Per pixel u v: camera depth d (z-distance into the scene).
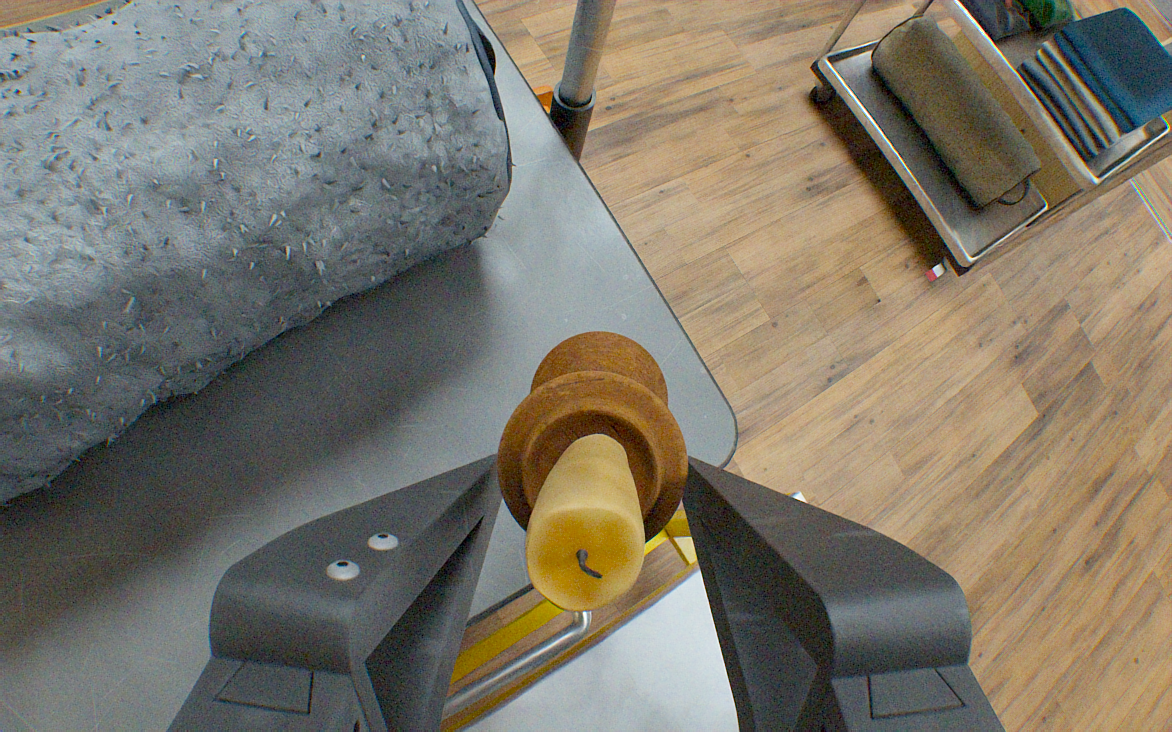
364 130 0.254
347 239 0.275
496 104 0.290
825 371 1.317
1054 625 1.252
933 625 0.067
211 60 0.218
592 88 0.454
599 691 0.485
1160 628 1.313
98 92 0.204
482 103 0.281
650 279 0.445
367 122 0.255
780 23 1.627
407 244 0.312
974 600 1.230
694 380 0.428
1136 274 1.677
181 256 0.228
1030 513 1.326
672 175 1.385
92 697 0.290
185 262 0.230
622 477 0.095
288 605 0.065
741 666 0.099
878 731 0.059
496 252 0.426
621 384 0.129
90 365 0.225
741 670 0.099
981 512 1.298
